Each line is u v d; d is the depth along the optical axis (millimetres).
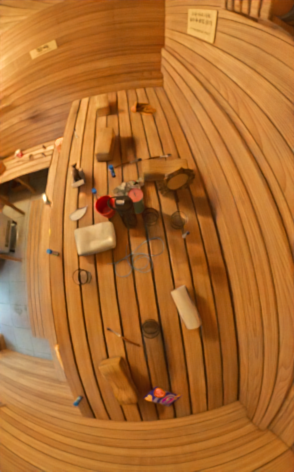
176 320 707
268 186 418
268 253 424
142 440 307
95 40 723
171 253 809
